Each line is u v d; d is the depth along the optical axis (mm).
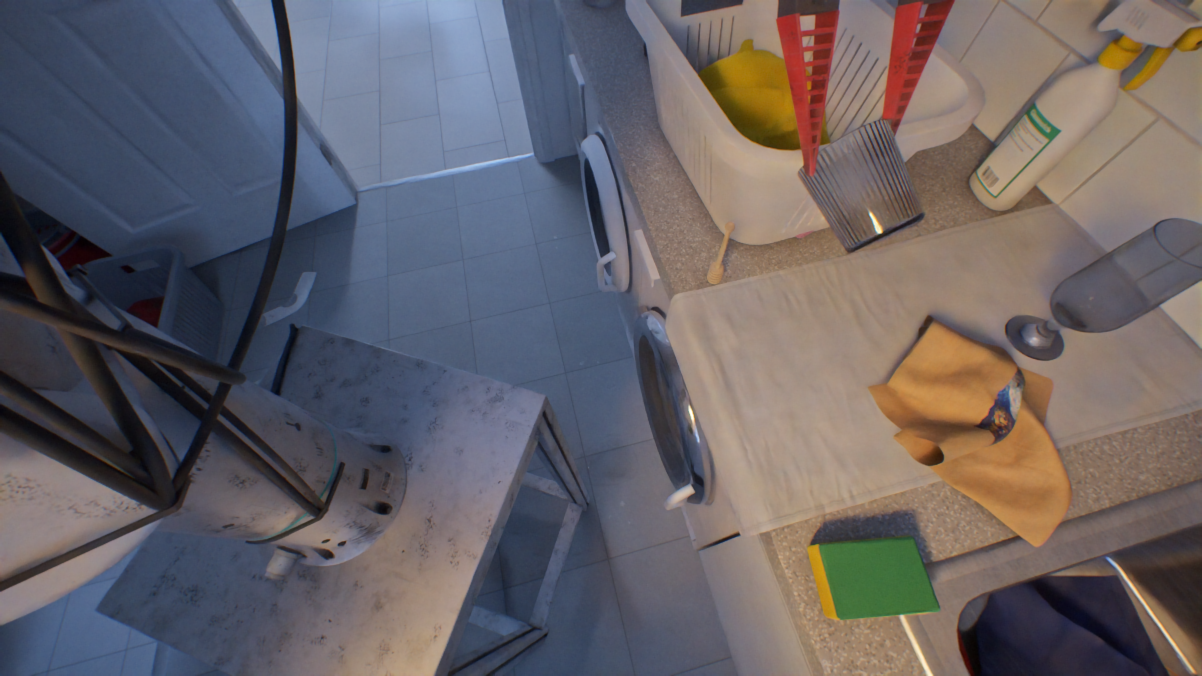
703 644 1172
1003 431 456
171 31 1287
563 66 1698
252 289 1774
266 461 351
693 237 669
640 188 721
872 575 417
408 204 1971
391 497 518
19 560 182
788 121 660
